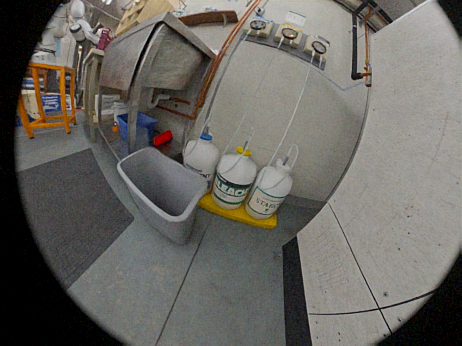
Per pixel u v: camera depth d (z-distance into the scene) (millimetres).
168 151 660
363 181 226
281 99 721
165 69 334
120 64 157
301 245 350
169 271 147
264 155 833
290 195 904
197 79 722
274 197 578
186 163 583
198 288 132
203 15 411
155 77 304
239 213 649
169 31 191
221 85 727
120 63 156
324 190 875
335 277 87
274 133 786
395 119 118
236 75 700
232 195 600
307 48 502
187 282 139
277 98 722
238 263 328
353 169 300
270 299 132
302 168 834
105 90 440
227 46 600
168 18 124
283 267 319
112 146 327
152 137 700
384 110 165
